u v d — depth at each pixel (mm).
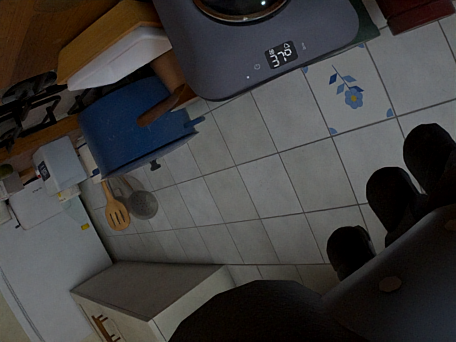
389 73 592
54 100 756
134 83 771
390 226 102
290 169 848
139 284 1380
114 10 333
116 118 767
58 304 1680
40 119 848
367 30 465
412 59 550
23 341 2068
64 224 1781
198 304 1118
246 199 996
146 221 1472
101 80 422
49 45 347
